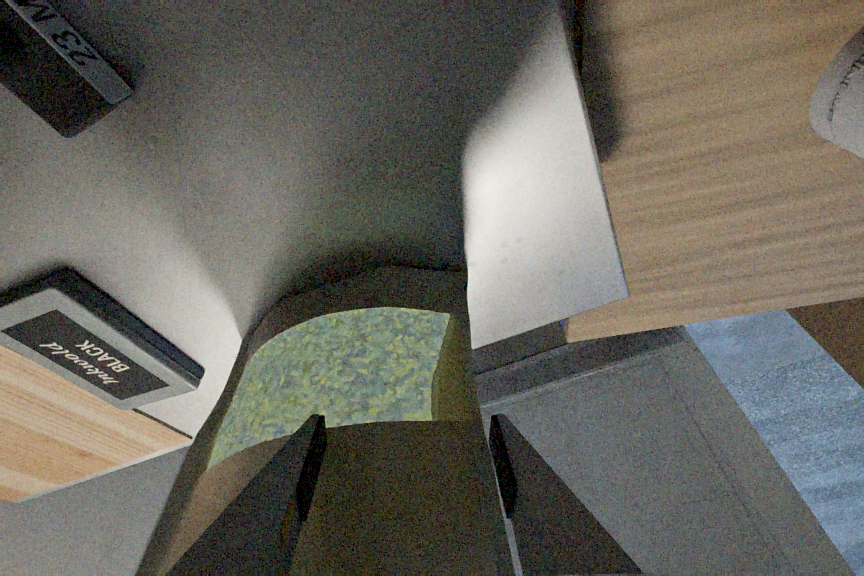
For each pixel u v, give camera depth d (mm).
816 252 357
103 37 144
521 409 1595
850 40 242
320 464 136
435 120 168
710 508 1111
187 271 220
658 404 1351
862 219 334
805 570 948
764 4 229
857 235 345
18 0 124
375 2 140
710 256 357
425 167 182
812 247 353
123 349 239
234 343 263
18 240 203
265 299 236
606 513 1226
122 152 174
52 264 214
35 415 311
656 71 251
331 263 219
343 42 148
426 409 158
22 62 130
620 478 1267
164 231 202
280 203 193
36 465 369
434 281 216
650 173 300
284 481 112
